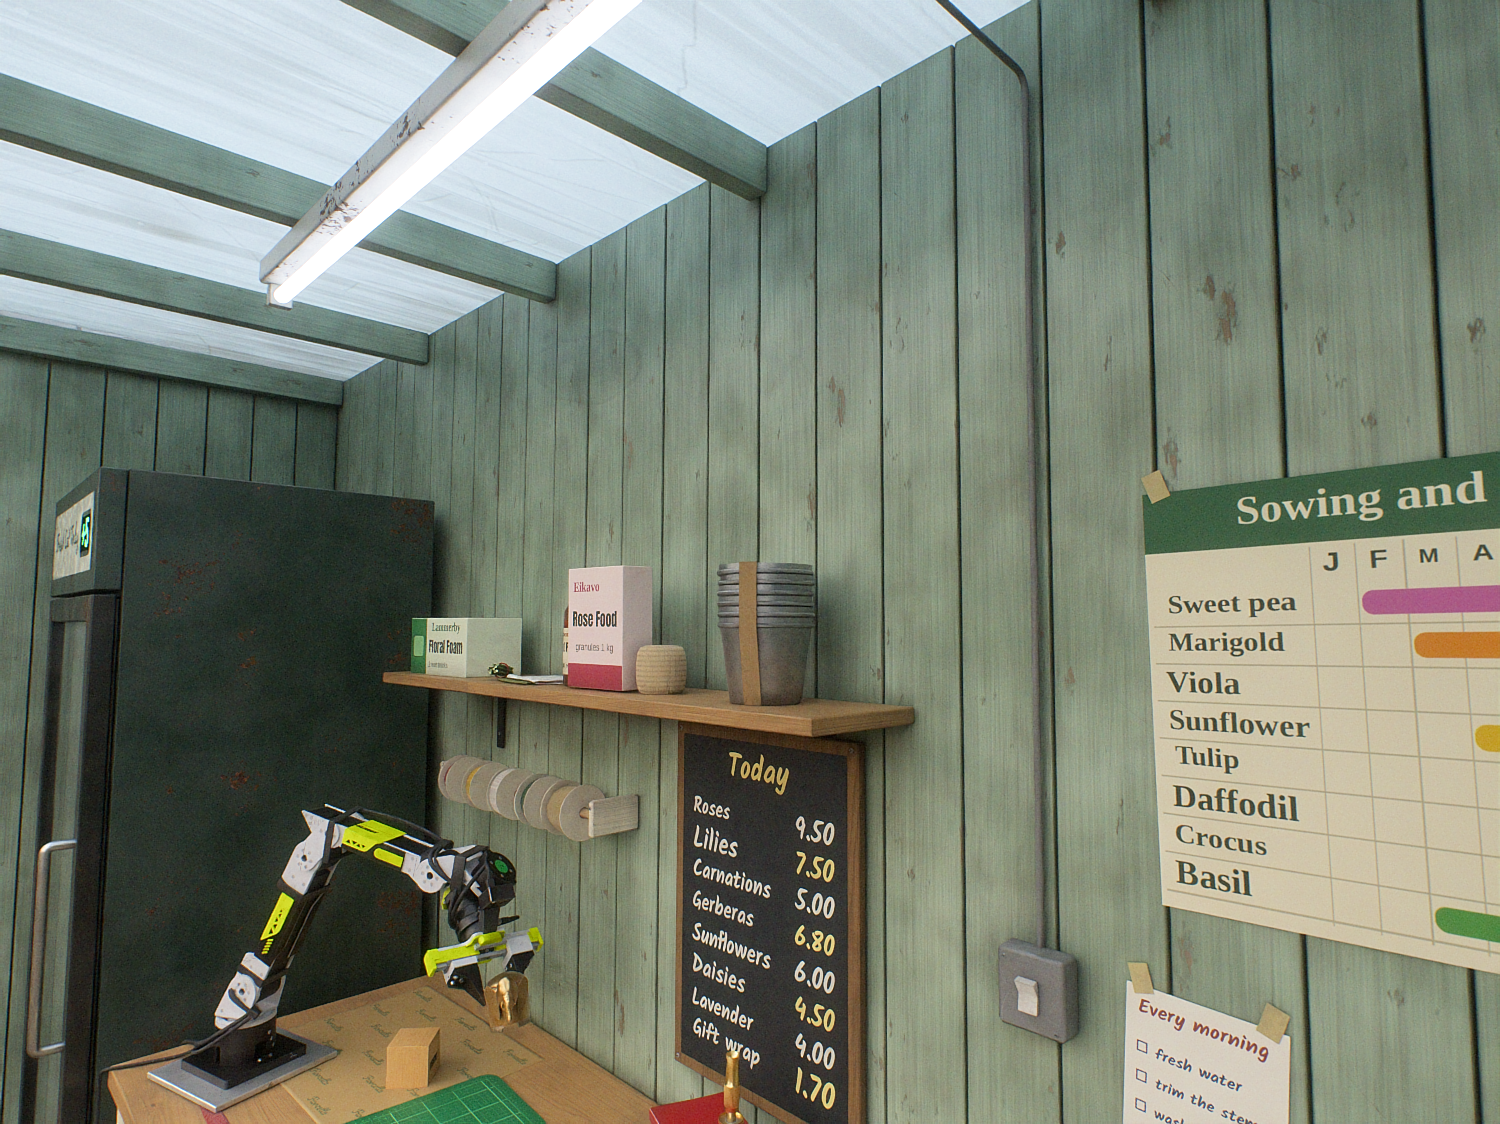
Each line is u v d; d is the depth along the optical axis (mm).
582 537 1662
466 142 1061
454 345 2117
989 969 1002
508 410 1903
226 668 1729
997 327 1039
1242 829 819
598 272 1673
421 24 965
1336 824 766
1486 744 696
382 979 1914
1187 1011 845
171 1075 1463
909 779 1095
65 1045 1531
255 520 1779
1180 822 859
